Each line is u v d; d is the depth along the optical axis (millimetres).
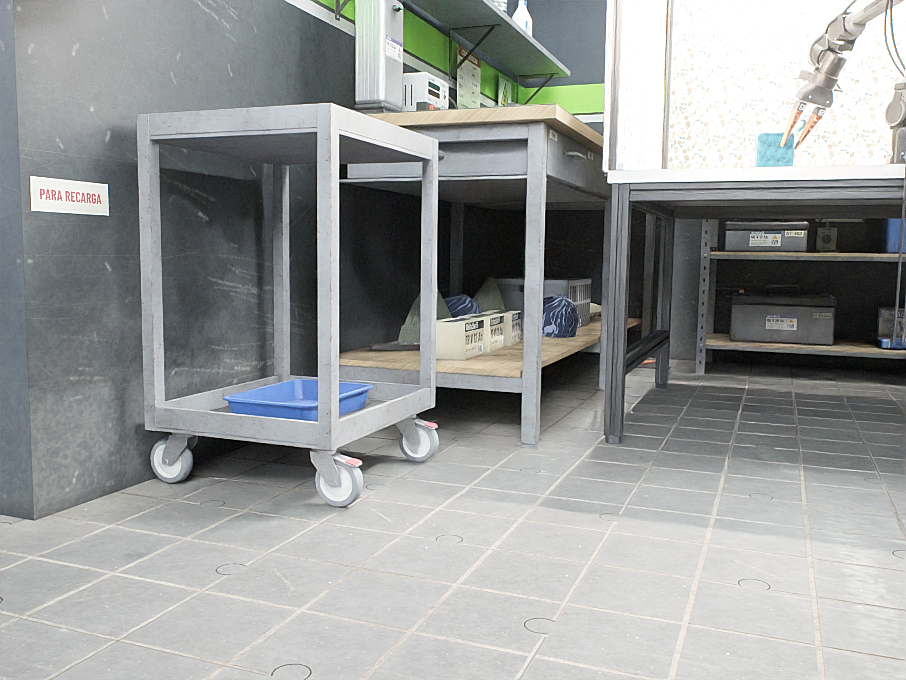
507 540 1432
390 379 2255
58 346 1529
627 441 2212
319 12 2310
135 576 1252
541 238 2068
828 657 1029
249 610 1138
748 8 2934
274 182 2070
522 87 4104
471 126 2103
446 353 2323
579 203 3081
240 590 1205
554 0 4045
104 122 1604
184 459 1723
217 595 1186
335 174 1496
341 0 2419
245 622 1101
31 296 1468
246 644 1040
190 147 1739
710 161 3024
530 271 2077
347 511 1579
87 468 1609
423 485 1764
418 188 2481
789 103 2920
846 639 1078
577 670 987
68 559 1315
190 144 1690
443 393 2936
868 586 1254
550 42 4071
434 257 1945
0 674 958
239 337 2044
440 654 1021
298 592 1201
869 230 3637
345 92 2469
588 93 4026
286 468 1886
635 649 1042
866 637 1085
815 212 2869
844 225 3671
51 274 1506
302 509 1588
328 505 1615
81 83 1547
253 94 2045
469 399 2815
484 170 2159
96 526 1473
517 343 2768
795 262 3759
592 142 2404
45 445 1513
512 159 2129
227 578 1248
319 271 1509
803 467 1964
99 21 1579
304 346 2328
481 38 3105
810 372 3611
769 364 3840
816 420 2539
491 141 2145
